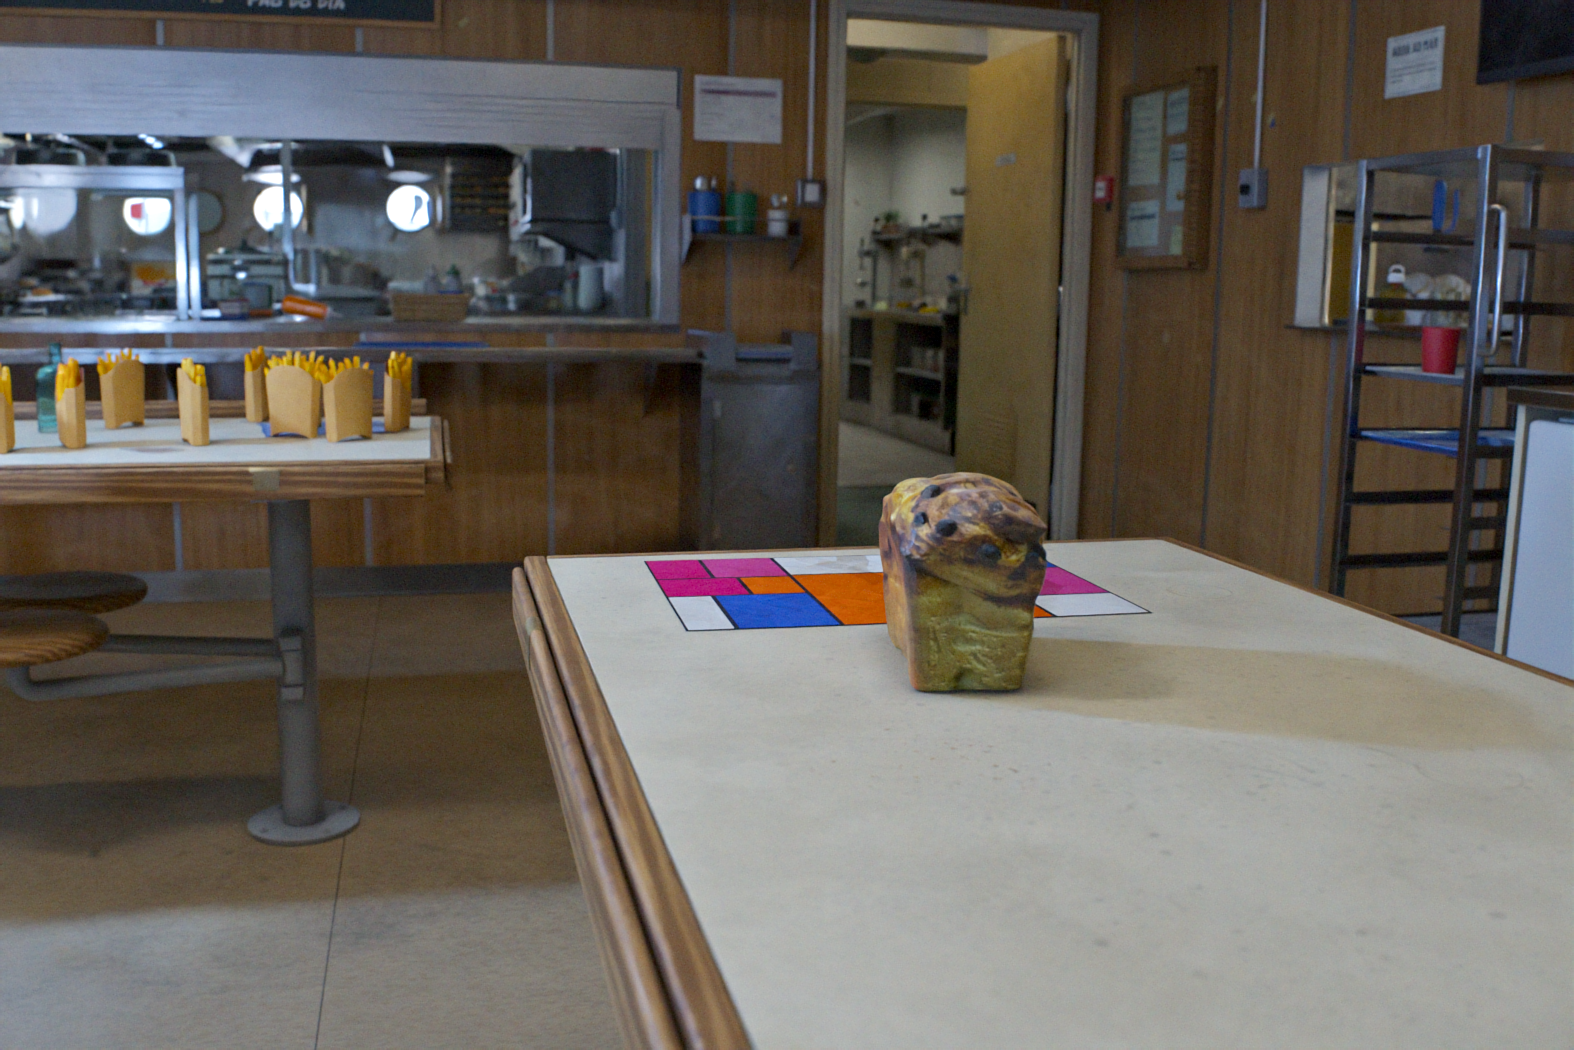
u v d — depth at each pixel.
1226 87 4.132
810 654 1.080
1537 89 2.930
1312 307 3.851
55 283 11.719
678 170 4.604
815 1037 0.522
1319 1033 0.526
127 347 4.248
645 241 6.659
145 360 3.978
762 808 0.757
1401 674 1.044
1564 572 2.181
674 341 4.684
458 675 3.658
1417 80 3.302
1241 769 0.829
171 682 2.388
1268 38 3.913
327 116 4.343
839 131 4.708
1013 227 5.395
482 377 4.542
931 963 0.583
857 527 6.057
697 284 4.674
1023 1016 0.540
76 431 2.259
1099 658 1.081
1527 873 0.675
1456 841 0.717
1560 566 2.189
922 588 0.960
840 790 0.787
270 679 3.572
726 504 4.414
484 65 4.406
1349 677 1.034
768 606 1.235
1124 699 0.972
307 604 2.531
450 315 4.627
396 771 2.924
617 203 6.920
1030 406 5.282
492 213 13.233
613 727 0.894
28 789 2.737
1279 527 3.935
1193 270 4.356
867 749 0.859
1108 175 4.890
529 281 8.518
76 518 4.285
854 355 10.588
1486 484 3.126
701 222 4.524
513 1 4.383
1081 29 4.879
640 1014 0.558
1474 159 2.358
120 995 1.951
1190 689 0.999
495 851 2.524
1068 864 0.688
